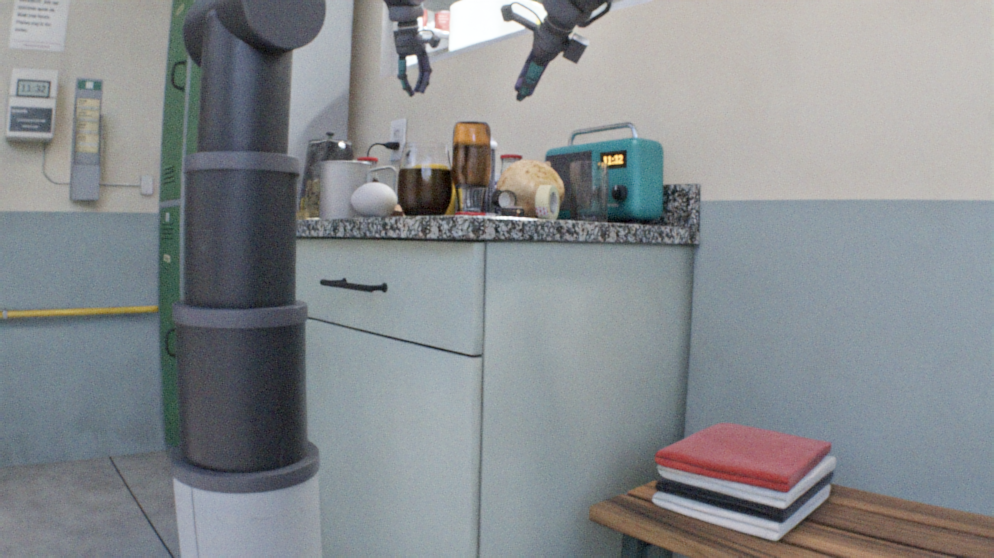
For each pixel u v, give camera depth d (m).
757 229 1.111
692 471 0.857
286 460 0.613
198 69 1.920
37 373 2.083
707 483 0.855
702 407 1.199
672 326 1.176
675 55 1.227
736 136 1.136
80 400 2.188
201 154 0.582
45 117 1.958
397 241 1.017
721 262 1.168
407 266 0.997
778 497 0.777
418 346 0.979
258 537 0.585
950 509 0.806
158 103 2.329
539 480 0.977
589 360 1.033
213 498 0.576
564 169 1.291
